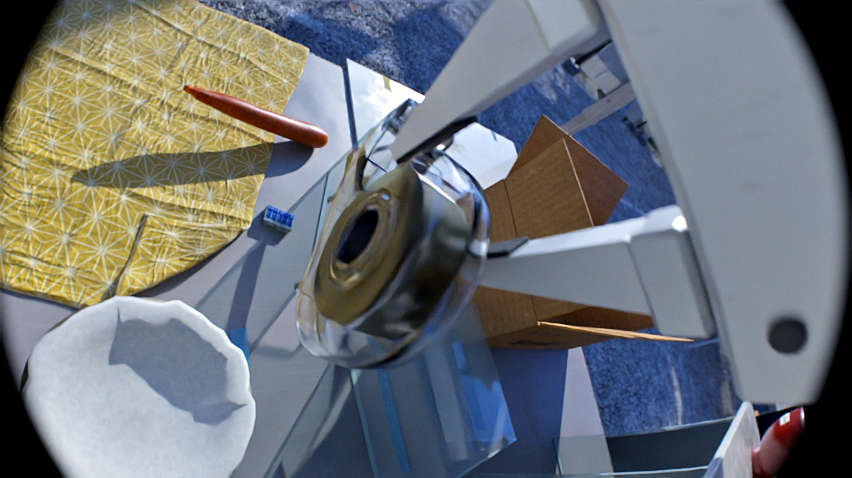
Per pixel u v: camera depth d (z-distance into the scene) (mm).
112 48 331
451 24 2703
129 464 168
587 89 5265
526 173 468
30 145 253
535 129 484
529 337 492
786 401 51
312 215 423
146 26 365
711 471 234
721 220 51
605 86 5378
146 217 301
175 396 198
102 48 323
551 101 3668
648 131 8446
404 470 317
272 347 336
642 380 2540
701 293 67
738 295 53
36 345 151
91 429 163
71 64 296
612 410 2064
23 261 227
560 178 424
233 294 331
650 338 392
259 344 329
